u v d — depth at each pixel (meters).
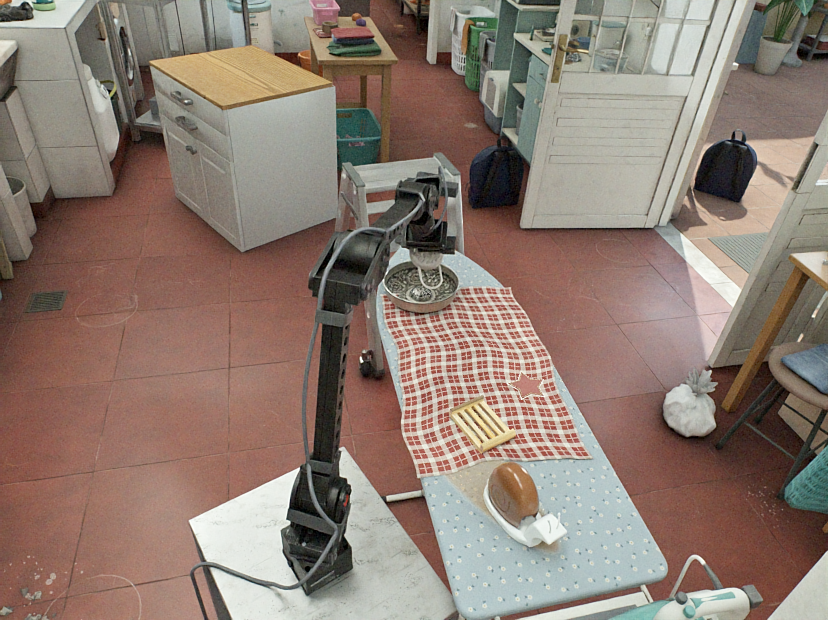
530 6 4.160
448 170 2.430
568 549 1.063
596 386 2.616
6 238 2.974
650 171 3.480
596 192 3.526
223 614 1.276
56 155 3.407
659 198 3.583
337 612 1.000
